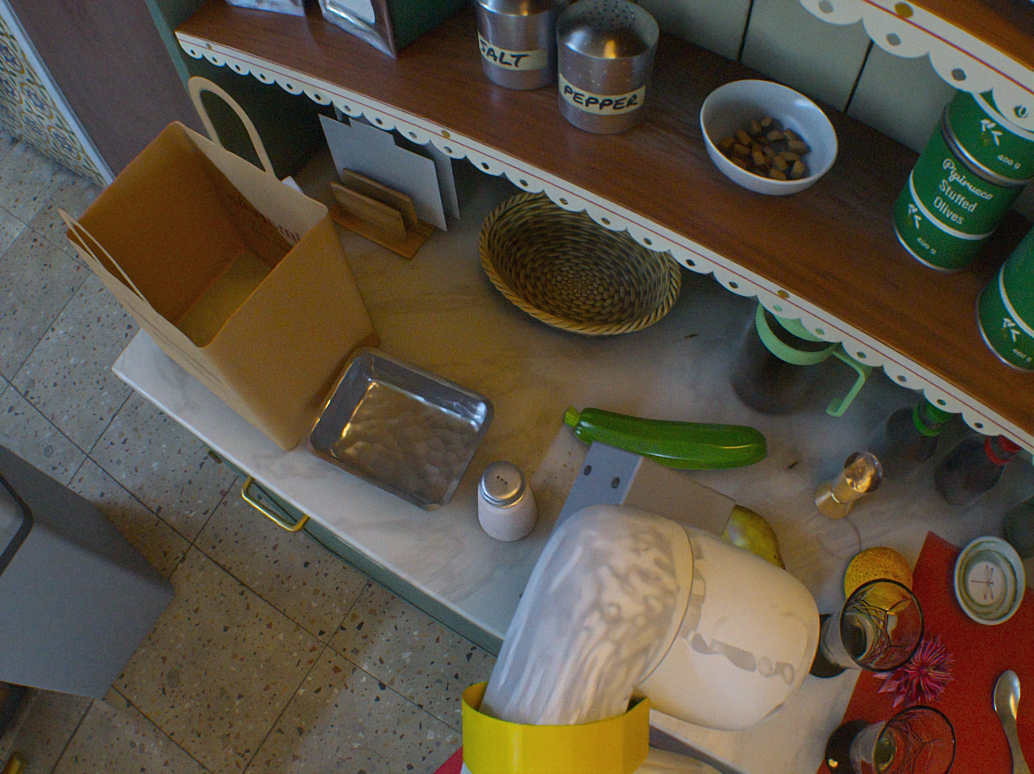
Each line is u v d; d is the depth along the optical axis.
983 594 0.718
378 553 0.772
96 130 1.755
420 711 1.552
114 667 1.537
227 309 0.886
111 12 1.159
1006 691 0.680
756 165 0.523
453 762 1.498
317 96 0.906
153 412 1.830
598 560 0.291
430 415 0.826
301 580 1.665
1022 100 0.278
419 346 0.858
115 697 1.560
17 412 1.846
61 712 1.541
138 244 0.751
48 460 1.790
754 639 0.288
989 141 0.388
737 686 0.288
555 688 0.272
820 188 0.538
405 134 0.604
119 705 1.553
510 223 0.862
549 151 0.555
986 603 0.714
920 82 0.497
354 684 1.576
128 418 1.827
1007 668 0.693
